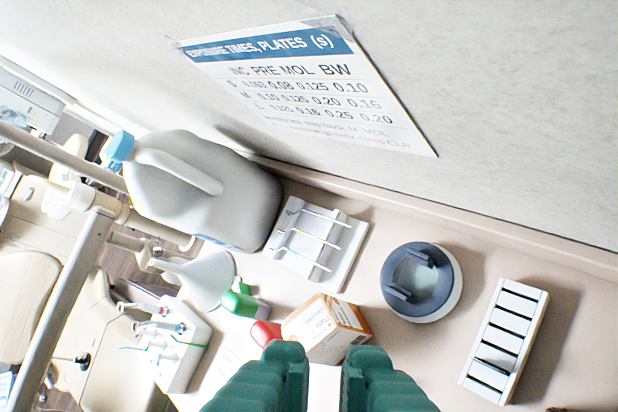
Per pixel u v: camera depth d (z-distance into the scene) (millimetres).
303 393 183
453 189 331
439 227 429
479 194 311
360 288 462
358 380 176
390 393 162
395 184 406
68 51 543
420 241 413
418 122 240
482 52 149
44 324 1015
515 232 328
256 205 571
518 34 129
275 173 634
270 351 201
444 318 385
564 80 138
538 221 300
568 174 204
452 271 377
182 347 576
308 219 554
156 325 559
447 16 140
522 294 330
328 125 322
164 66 390
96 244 1080
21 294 1806
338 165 445
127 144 470
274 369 190
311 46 209
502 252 374
